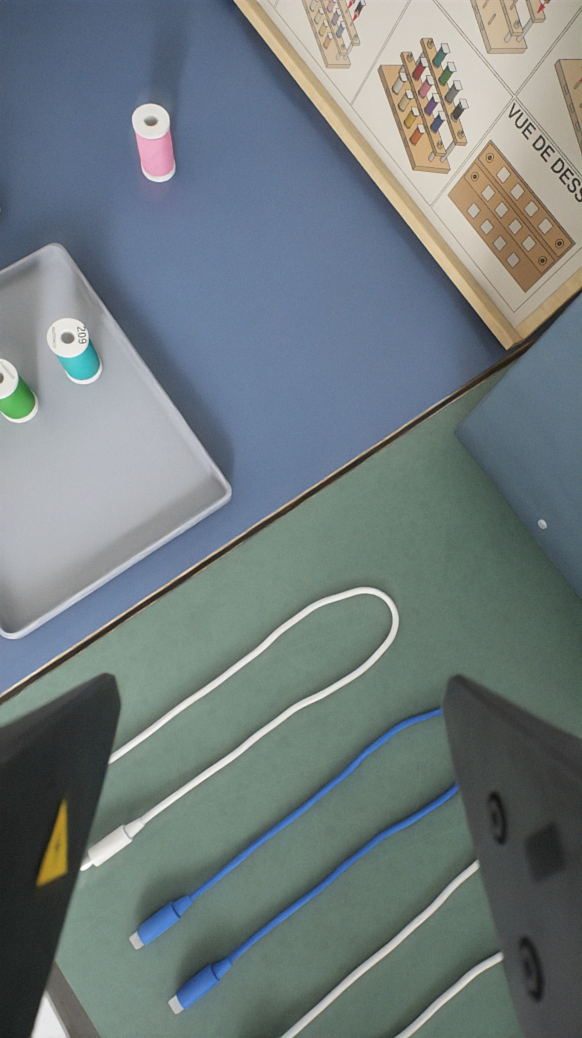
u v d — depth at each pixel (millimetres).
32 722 104
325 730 435
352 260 503
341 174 517
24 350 465
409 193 504
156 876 410
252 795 423
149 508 450
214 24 535
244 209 504
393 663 447
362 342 491
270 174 512
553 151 426
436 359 493
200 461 459
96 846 403
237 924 408
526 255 463
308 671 441
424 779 434
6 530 440
